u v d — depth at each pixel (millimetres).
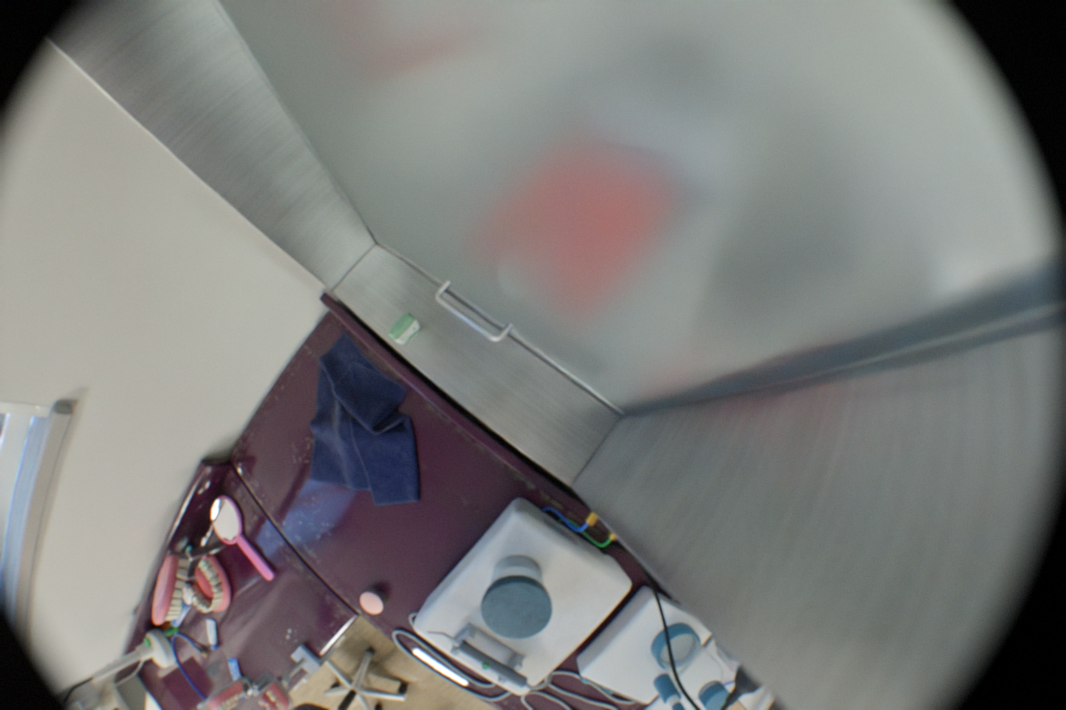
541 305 274
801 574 55
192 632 322
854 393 74
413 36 83
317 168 296
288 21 92
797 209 61
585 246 158
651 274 140
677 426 221
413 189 226
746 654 50
